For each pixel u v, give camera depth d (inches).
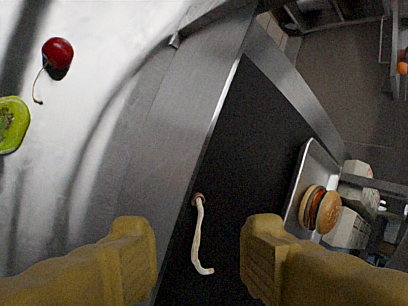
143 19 6.93
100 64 6.49
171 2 7.37
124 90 7.32
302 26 58.39
